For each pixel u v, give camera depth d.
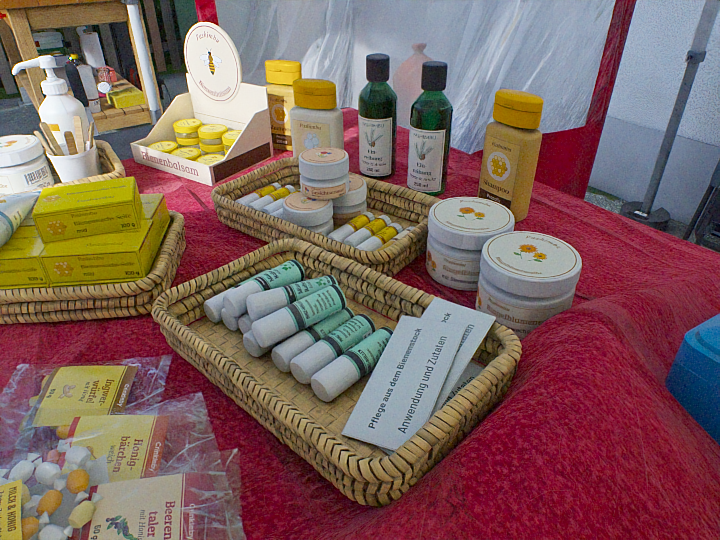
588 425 0.297
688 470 0.299
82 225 0.467
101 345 0.448
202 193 0.707
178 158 0.737
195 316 0.463
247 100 0.787
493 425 0.303
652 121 2.272
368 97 0.674
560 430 0.292
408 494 0.287
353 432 0.335
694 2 1.990
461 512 0.273
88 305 0.458
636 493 0.277
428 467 0.305
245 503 0.323
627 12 1.568
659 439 0.306
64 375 0.392
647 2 2.130
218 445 0.360
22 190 0.671
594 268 0.542
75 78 1.434
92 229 0.472
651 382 0.346
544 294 0.415
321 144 0.707
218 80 0.798
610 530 0.263
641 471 0.286
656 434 0.308
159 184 0.734
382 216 0.593
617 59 1.650
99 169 0.737
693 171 2.188
